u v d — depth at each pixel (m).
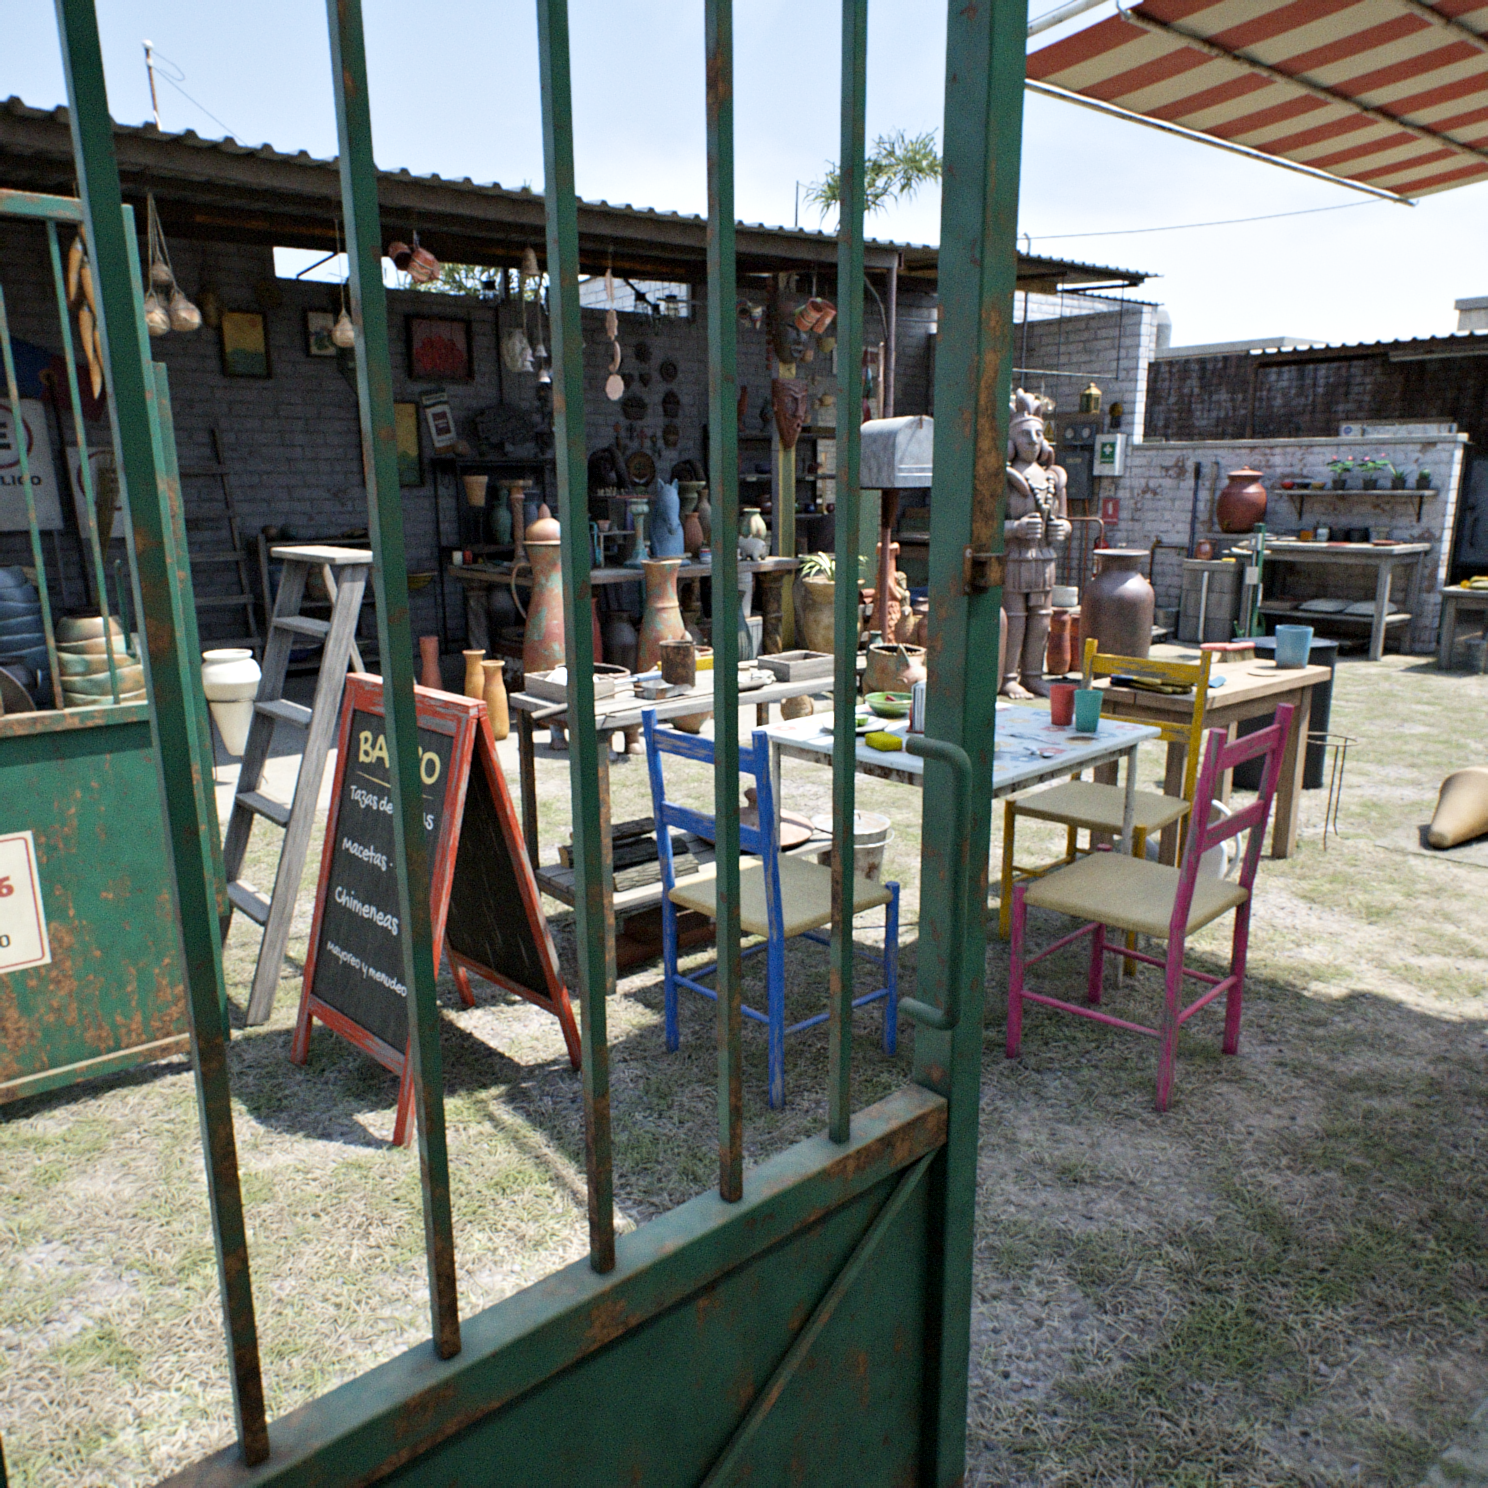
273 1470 0.597
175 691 0.512
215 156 4.893
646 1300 0.751
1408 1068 2.799
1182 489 10.205
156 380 2.531
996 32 0.765
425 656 6.342
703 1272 0.782
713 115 0.652
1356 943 3.530
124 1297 2.054
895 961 2.802
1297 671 4.071
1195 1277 2.082
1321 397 13.044
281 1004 3.156
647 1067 2.819
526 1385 0.696
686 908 3.534
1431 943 3.516
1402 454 8.824
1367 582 9.149
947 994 0.834
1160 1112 2.611
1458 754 5.825
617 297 11.064
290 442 8.240
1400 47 2.401
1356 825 4.687
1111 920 2.609
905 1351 0.989
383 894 2.615
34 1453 1.734
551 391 9.450
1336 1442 1.734
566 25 0.581
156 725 0.510
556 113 0.585
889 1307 0.963
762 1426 0.878
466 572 7.292
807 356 9.060
